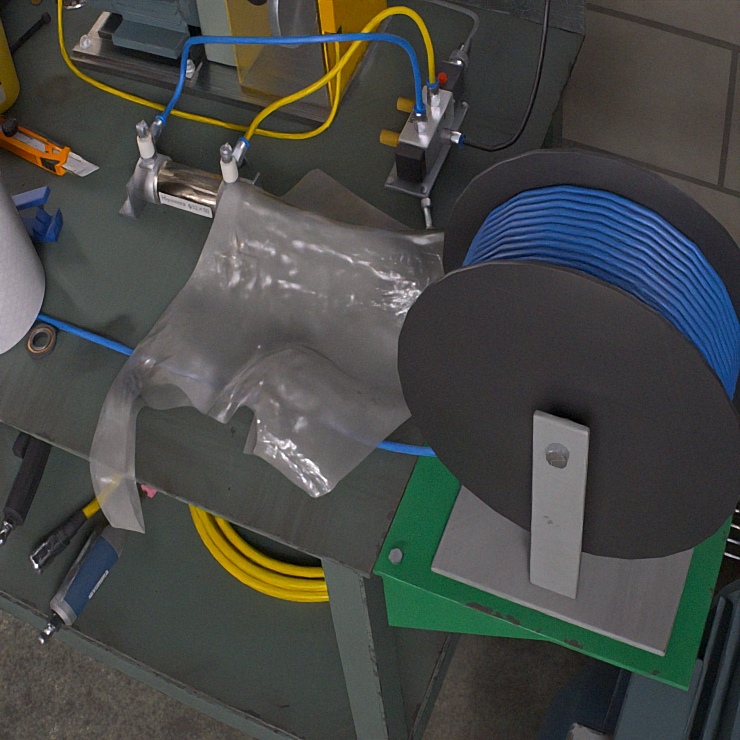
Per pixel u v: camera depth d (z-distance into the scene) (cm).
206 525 160.1
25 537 164.3
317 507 107.9
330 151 131.3
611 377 83.3
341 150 131.2
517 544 103.2
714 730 105.9
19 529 165.1
